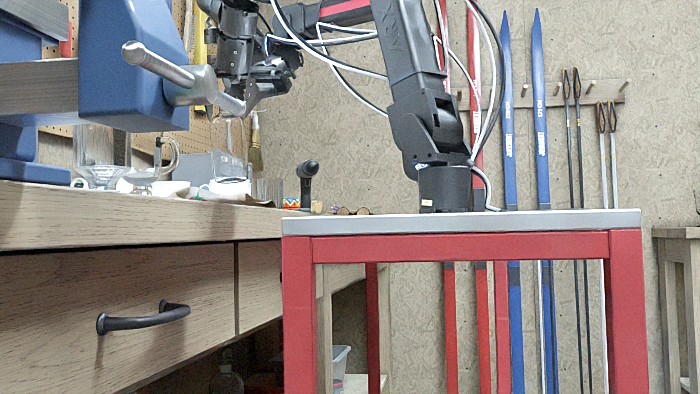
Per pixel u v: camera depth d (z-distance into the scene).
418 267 2.975
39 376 0.535
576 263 2.765
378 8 0.833
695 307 2.376
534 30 2.903
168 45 0.431
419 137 0.766
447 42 2.988
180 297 0.801
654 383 2.782
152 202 0.625
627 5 2.880
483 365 2.788
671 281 2.701
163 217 0.647
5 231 0.425
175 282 0.789
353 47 3.079
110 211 0.551
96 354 0.618
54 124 0.459
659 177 2.821
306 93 3.106
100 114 0.397
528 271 2.893
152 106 0.406
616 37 2.881
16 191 0.436
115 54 0.396
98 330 0.619
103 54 0.397
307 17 1.327
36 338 0.533
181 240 0.687
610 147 2.862
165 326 0.760
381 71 3.051
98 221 0.532
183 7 2.291
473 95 2.936
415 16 0.822
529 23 2.948
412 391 2.951
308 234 0.575
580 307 2.849
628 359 0.541
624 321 0.543
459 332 2.930
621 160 2.851
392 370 2.971
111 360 0.643
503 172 2.933
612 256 0.547
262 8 3.165
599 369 2.822
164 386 2.114
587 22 2.905
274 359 2.538
